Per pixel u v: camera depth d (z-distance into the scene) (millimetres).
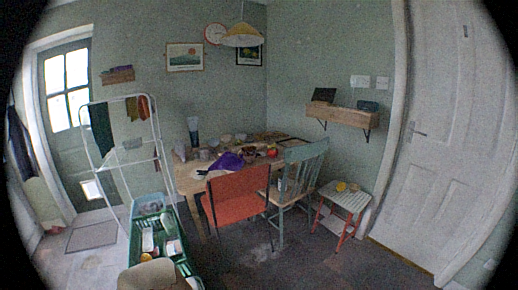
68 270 488
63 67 736
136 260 669
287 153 884
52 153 841
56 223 780
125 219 1286
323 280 866
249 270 979
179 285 422
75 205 1086
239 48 1604
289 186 1285
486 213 354
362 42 884
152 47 1134
